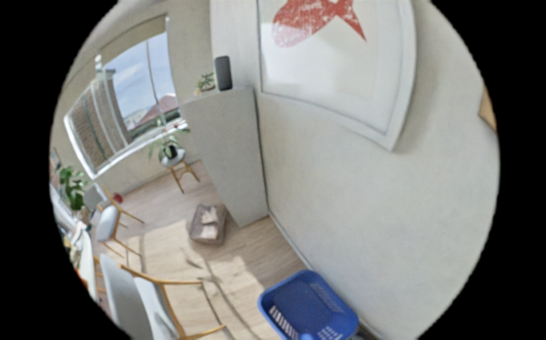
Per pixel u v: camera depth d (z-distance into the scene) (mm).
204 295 522
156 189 1352
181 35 726
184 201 1236
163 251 734
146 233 823
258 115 580
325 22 116
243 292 595
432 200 90
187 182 1478
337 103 194
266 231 1011
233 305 499
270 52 277
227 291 587
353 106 170
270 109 462
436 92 50
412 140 114
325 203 372
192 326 251
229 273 709
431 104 66
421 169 108
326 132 277
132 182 1260
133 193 1239
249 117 550
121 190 1132
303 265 762
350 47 117
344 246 338
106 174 833
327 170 320
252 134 609
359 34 91
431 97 61
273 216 1029
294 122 369
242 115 527
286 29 188
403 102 91
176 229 952
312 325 345
